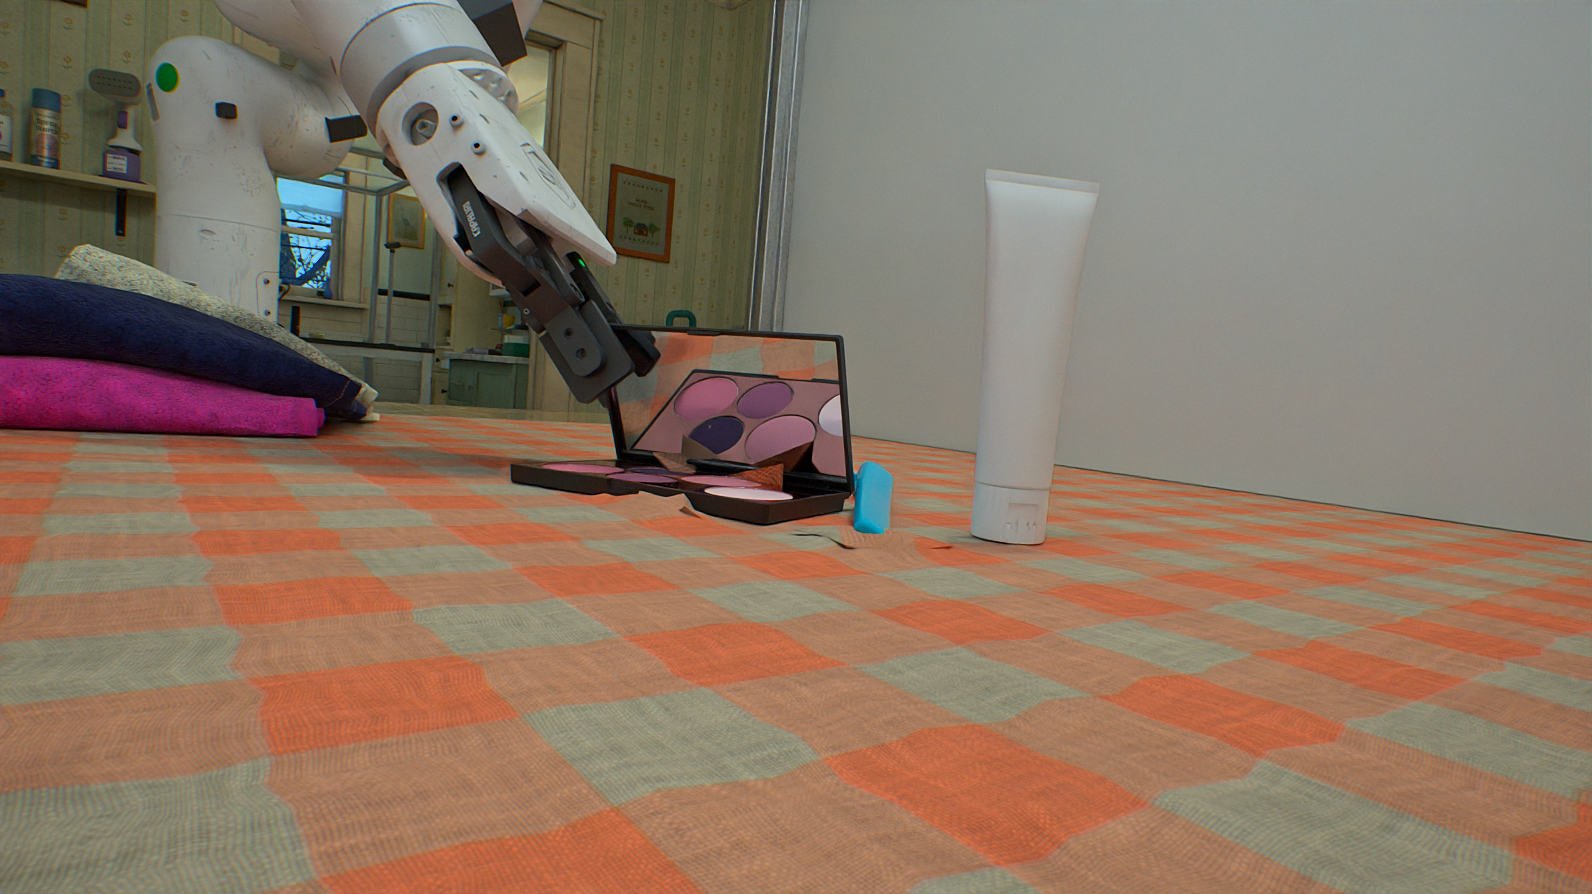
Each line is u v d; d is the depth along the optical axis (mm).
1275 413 709
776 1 1209
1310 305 690
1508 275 592
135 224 2589
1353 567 358
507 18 479
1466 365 609
